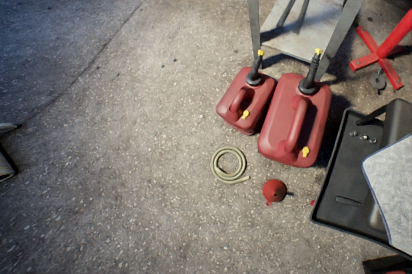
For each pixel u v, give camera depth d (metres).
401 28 0.651
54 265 0.569
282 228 0.615
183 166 0.700
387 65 0.845
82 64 0.894
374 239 0.491
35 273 0.567
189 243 0.584
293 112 0.566
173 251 0.571
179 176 0.684
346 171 0.605
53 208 0.627
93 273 0.555
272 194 0.615
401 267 0.514
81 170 0.676
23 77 0.859
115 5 1.086
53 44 0.951
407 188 0.303
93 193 0.642
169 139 0.741
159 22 0.994
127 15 1.038
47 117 0.770
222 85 0.834
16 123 0.761
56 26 1.009
